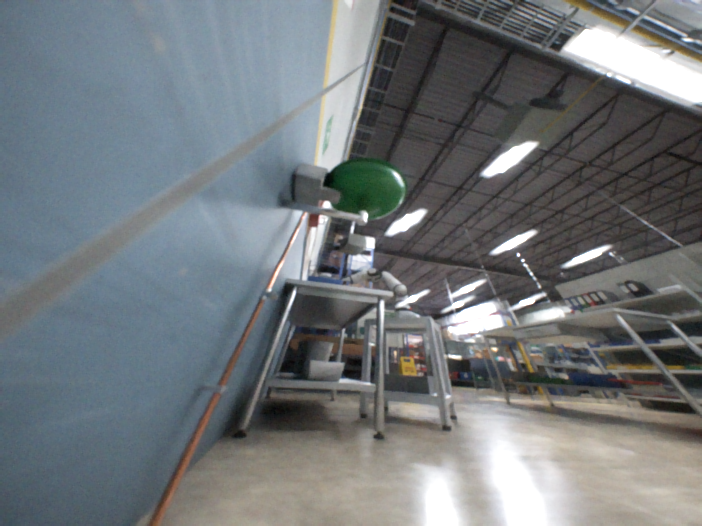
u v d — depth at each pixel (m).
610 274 3.555
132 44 0.128
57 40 0.098
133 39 0.128
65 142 0.111
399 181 0.658
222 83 0.214
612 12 2.178
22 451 0.133
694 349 1.545
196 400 0.384
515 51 5.135
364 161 0.630
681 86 1.486
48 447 0.148
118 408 0.202
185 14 0.155
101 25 0.112
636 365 3.013
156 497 0.337
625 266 3.407
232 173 0.282
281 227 0.649
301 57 0.407
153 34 0.138
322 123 0.824
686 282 2.805
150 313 0.208
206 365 0.383
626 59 1.380
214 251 0.294
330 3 0.488
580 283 3.921
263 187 0.407
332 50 0.639
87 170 0.124
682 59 2.725
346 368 2.384
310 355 1.546
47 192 0.110
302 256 1.590
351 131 3.033
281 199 0.557
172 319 0.245
